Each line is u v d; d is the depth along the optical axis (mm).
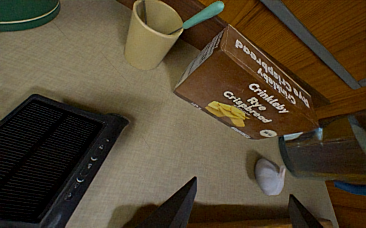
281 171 220
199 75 175
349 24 251
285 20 244
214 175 204
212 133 234
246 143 268
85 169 116
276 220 215
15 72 136
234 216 194
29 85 138
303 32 259
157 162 170
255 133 251
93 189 131
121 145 158
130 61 200
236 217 195
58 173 109
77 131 126
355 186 279
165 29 210
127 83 192
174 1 231
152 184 158
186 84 197
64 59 164
